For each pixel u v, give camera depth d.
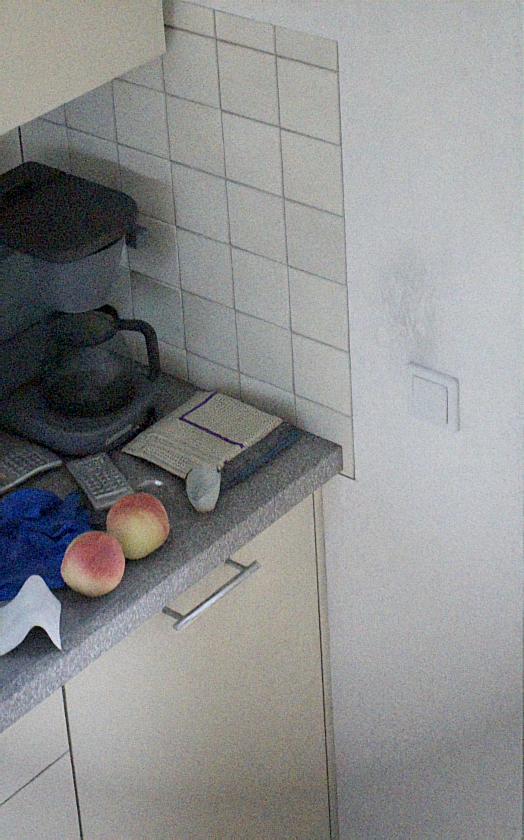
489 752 2.885
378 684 2.993
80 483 2.779
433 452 2.725
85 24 2.604
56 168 3.032
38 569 2.619
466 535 2.744
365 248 2.662
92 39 2.621
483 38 2.396
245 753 2.929
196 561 2.643
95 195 2.835
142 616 2.582
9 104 2.534
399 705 2.979
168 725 2.761
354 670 3.018
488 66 2.407
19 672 2.457
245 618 2.839
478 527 2.723
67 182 2.877
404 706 2.973
